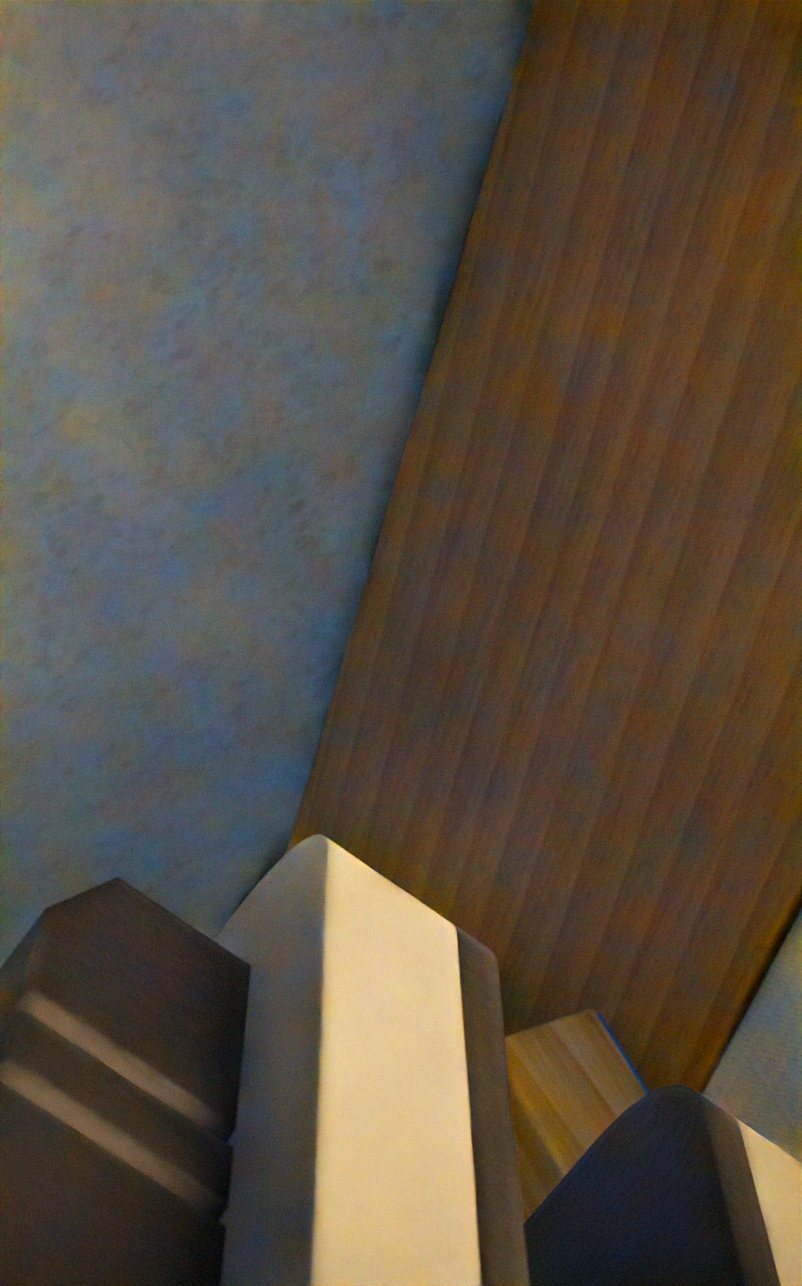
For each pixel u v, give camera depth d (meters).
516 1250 0.069
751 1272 0.077
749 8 0.504
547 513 0.610
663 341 0.554
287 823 0.781
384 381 0.650
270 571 0.686
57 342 0.588
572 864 0.634
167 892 0.778
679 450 0.557
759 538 0.539
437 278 0.631
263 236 0.593
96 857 0.747
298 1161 0.067
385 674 0.699
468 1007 0.080
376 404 0.656
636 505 0.576
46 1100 0.069
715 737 0.569
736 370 0.534
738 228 0.523
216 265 0.593
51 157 0.547
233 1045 0.078
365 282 0.620
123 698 0.697
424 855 0.702
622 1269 0.084
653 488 0.569
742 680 0.555
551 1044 0.618
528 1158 0.610
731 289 0.529
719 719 0.566
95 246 0.571
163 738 0.719
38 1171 0.065
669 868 0.596
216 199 0.578
